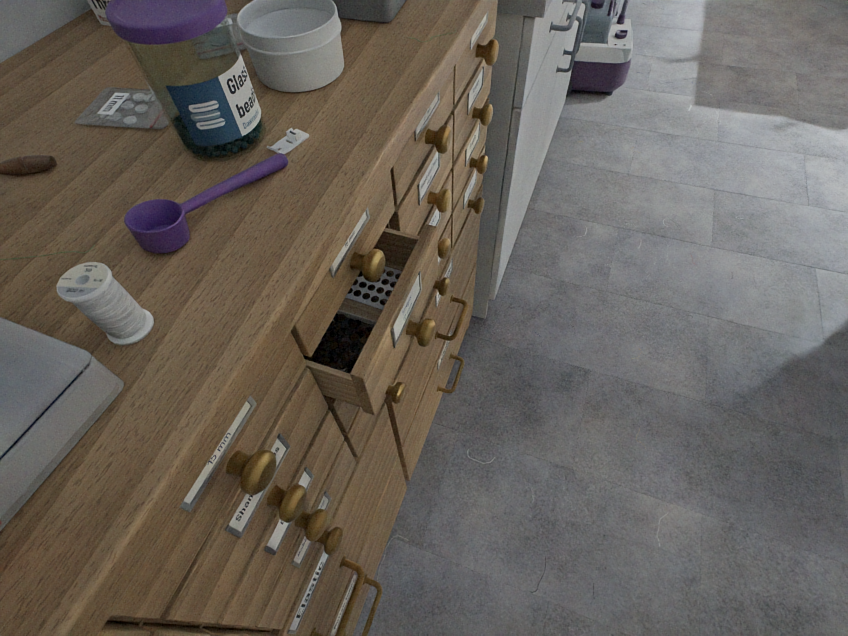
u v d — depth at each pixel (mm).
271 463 339
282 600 518
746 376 1343
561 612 1040
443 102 585
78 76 476
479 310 1458
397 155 427
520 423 1285
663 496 1168
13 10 504
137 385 277
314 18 471
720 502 1157
